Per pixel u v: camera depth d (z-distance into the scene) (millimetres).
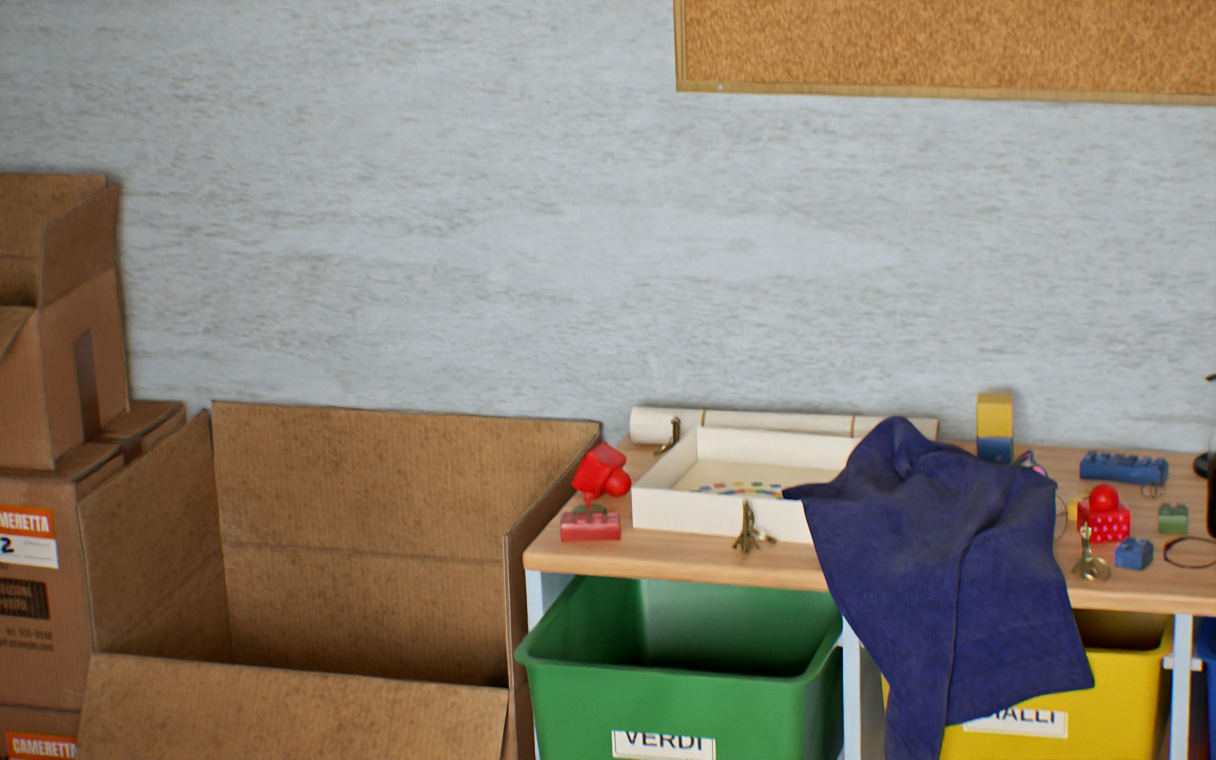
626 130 3286
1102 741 2880
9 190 3455
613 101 3280
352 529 3510
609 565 2956
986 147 3168
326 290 3461
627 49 3256
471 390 3445
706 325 3331
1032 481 2986
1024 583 2828
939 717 2849
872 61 3164
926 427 3199
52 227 3238
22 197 3453
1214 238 3123
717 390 3352
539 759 3063
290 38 3373
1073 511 2994
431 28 3317
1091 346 3202
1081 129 3130
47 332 3274
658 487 3102
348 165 3402
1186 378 3181
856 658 2918
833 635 2911
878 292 3257
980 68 3130
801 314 3293
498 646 3500
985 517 2898
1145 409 3206
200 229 3486
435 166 3369
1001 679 2856
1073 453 3208
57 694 3364
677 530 3021
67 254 3296
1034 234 3182
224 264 3491
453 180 3368
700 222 3294
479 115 3333
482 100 3326
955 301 3233
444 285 3413
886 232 3232
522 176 3341
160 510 3393
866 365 3288
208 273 3501
